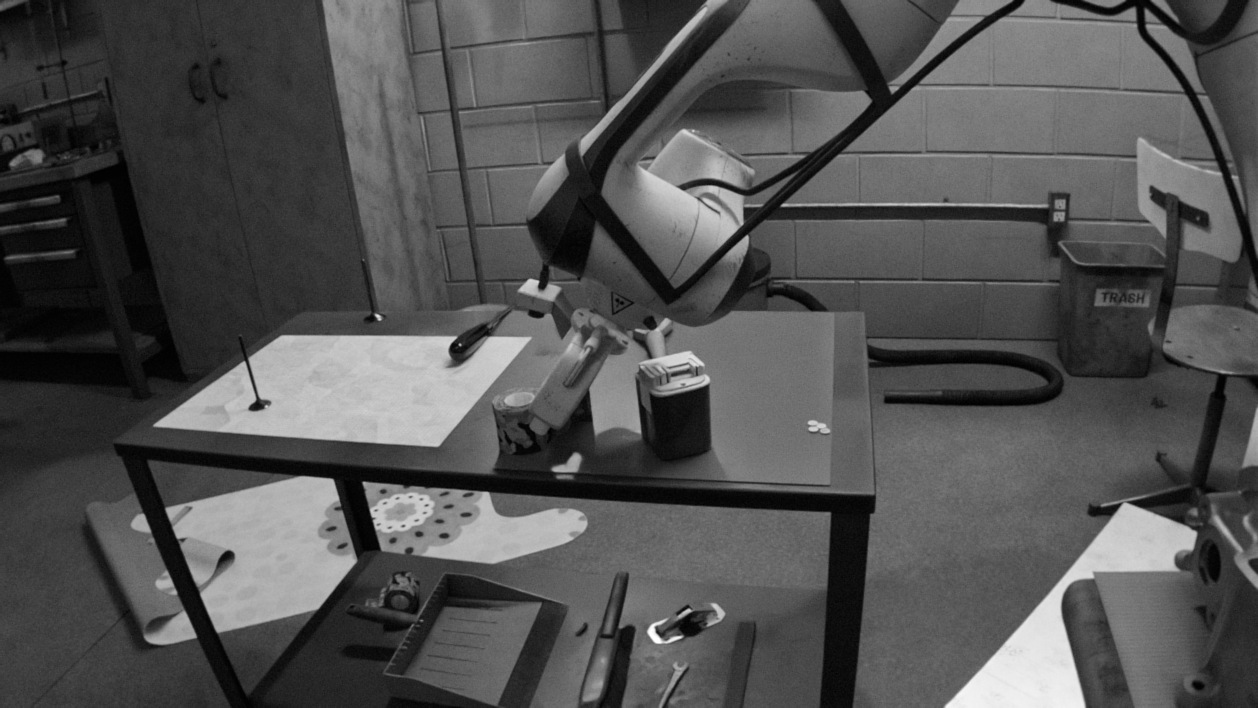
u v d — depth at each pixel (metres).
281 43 2.189
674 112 0.554
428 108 2.676
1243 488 0.482
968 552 1.592
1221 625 0.315
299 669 1.213
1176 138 2.109
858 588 0.750
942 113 2.282
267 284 2.550
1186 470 1.729
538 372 1.009
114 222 2.626
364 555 1.491
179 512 1.993
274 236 2.467
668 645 1.211
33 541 1.910
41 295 3.548
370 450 0.862
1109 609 0.397
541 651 1.220
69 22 2.877
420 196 2.713
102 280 2.544
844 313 1.094
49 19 2.889
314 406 0.976
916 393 2.183
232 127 2.343
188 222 2.532
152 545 1.862
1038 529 1.625
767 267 2.316
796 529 1.740
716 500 0.742
